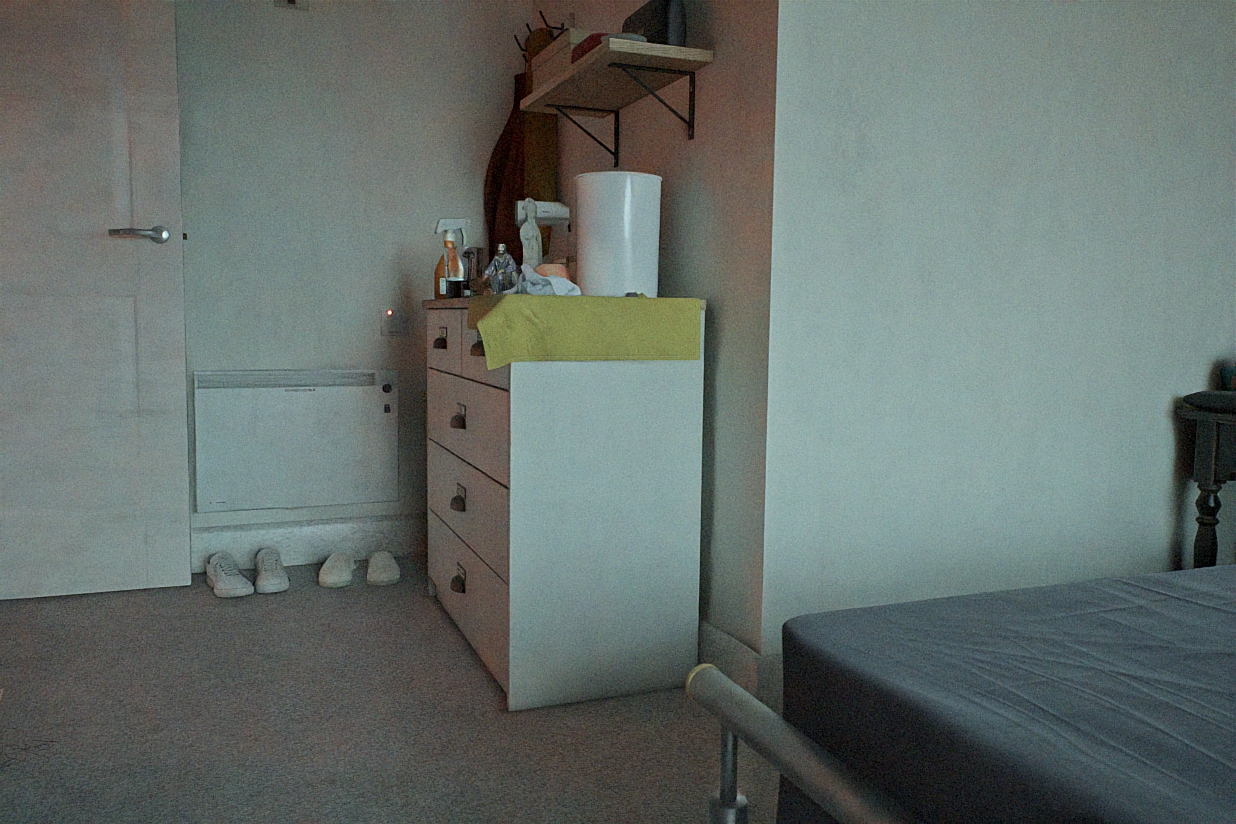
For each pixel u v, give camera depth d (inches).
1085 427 87.69
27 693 82.26
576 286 83.69
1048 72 82.69
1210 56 89.36
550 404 78.30
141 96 107.00
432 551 108.36
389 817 62.62
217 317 118.83
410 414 128.48
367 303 125.24
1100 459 88.69
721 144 81.52
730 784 37.44
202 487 116.54
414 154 125.86
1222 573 44.88
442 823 61.95
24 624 99.97
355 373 122.05
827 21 74.40
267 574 111.80
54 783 66.87
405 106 124.94
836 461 78.13
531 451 78.04
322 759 70.56
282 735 74.46
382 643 95.13
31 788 66.18
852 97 75.79
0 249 103.81
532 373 77.52
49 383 106.44
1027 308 84.06
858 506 79.29
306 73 120.25
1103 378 87.99
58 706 79.62
